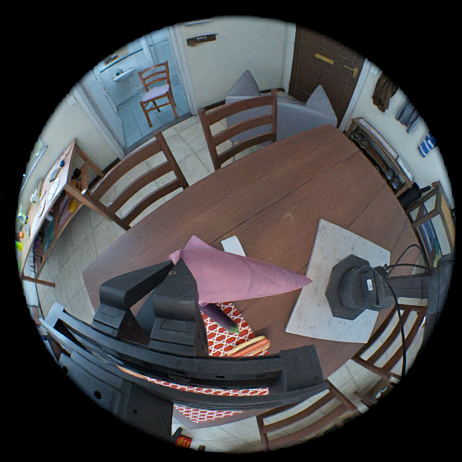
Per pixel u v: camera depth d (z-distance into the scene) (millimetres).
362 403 664
